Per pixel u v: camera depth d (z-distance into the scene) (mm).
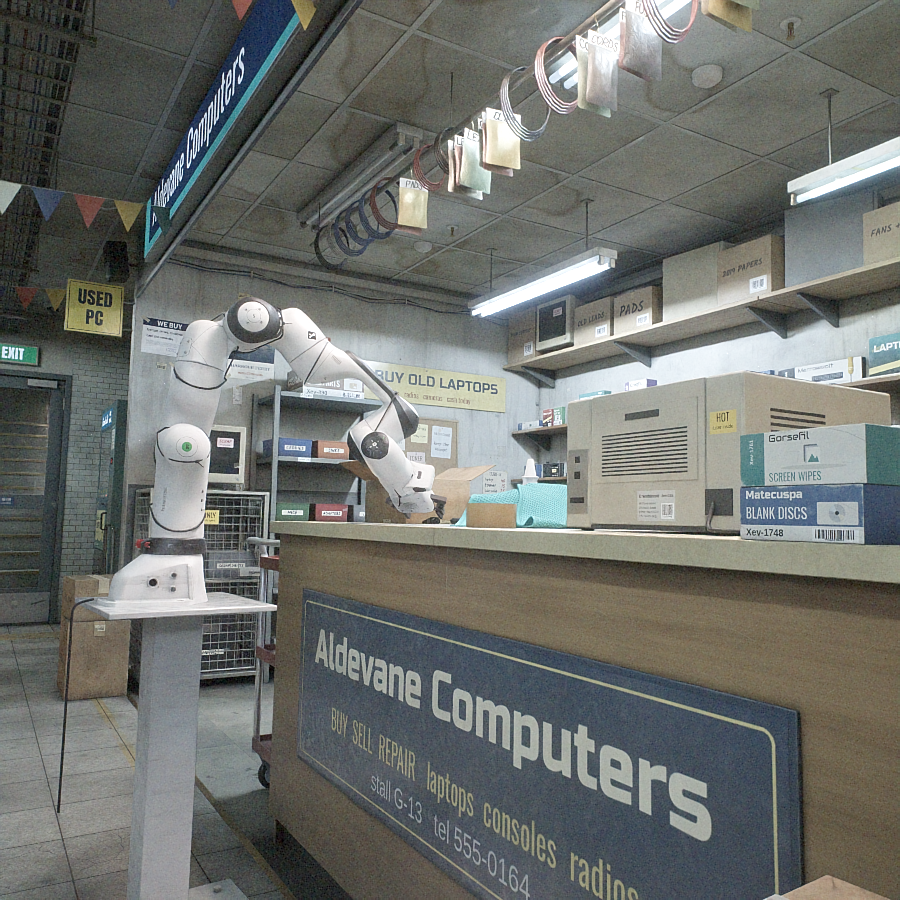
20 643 5679
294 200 4230
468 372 5854
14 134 3179
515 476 6007
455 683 1453
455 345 5812
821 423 1259
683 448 1261
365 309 5461
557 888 1174
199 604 1711
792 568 845
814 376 4067
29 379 6705
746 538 907
